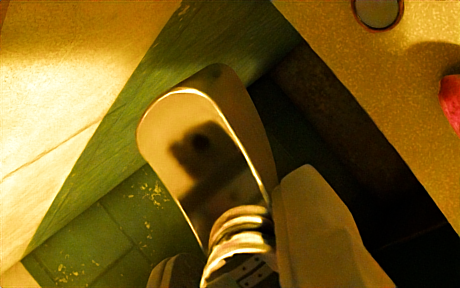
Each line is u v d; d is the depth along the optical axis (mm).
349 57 413
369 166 1491
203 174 102
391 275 1122
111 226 981
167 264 116
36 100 239
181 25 327
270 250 93
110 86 328
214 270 93
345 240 72
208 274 93
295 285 72
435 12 343
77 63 241
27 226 567
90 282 892
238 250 92
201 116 99
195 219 104
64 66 230
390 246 1271
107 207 998
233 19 437
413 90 390
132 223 1014
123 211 1016
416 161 422
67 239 909
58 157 388
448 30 344
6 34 158
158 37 312
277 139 1418
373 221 1493
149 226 1034
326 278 68
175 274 112
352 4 372
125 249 973
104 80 304
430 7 344
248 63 876
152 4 248
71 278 873
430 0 341
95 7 198
